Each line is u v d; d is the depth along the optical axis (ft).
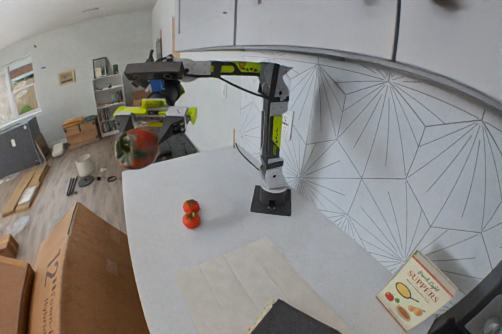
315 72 1.917
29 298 1.237
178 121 1.218
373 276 1.617
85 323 1.098
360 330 1.200
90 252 1.728
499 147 0.651
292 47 0.863
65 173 8.063
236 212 2.353
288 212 2.307
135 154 1.036
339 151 1.953
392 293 1.257
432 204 1.197
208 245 1.940
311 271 1.717
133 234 1.959
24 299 1.117
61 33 7.535
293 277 1.669
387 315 1.263
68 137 9.926
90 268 1.589
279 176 2.214
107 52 10.043
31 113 8.799
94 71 10.032
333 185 2.131
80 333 0.980
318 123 2.097
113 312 1.475
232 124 3.914
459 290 0.957
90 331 1.082
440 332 0.897
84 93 10.473
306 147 2.358
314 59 1.868
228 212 2.347
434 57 0.339
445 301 0.808
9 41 4.854
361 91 1.545
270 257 1.851
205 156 3.438
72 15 6.324
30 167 8.276
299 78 2.136
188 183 2.780
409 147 1.299
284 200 2.443
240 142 3.778
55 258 1.409
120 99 11.675
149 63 1.138
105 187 7.380
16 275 1.200
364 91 1.519
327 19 0.582
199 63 1.395
